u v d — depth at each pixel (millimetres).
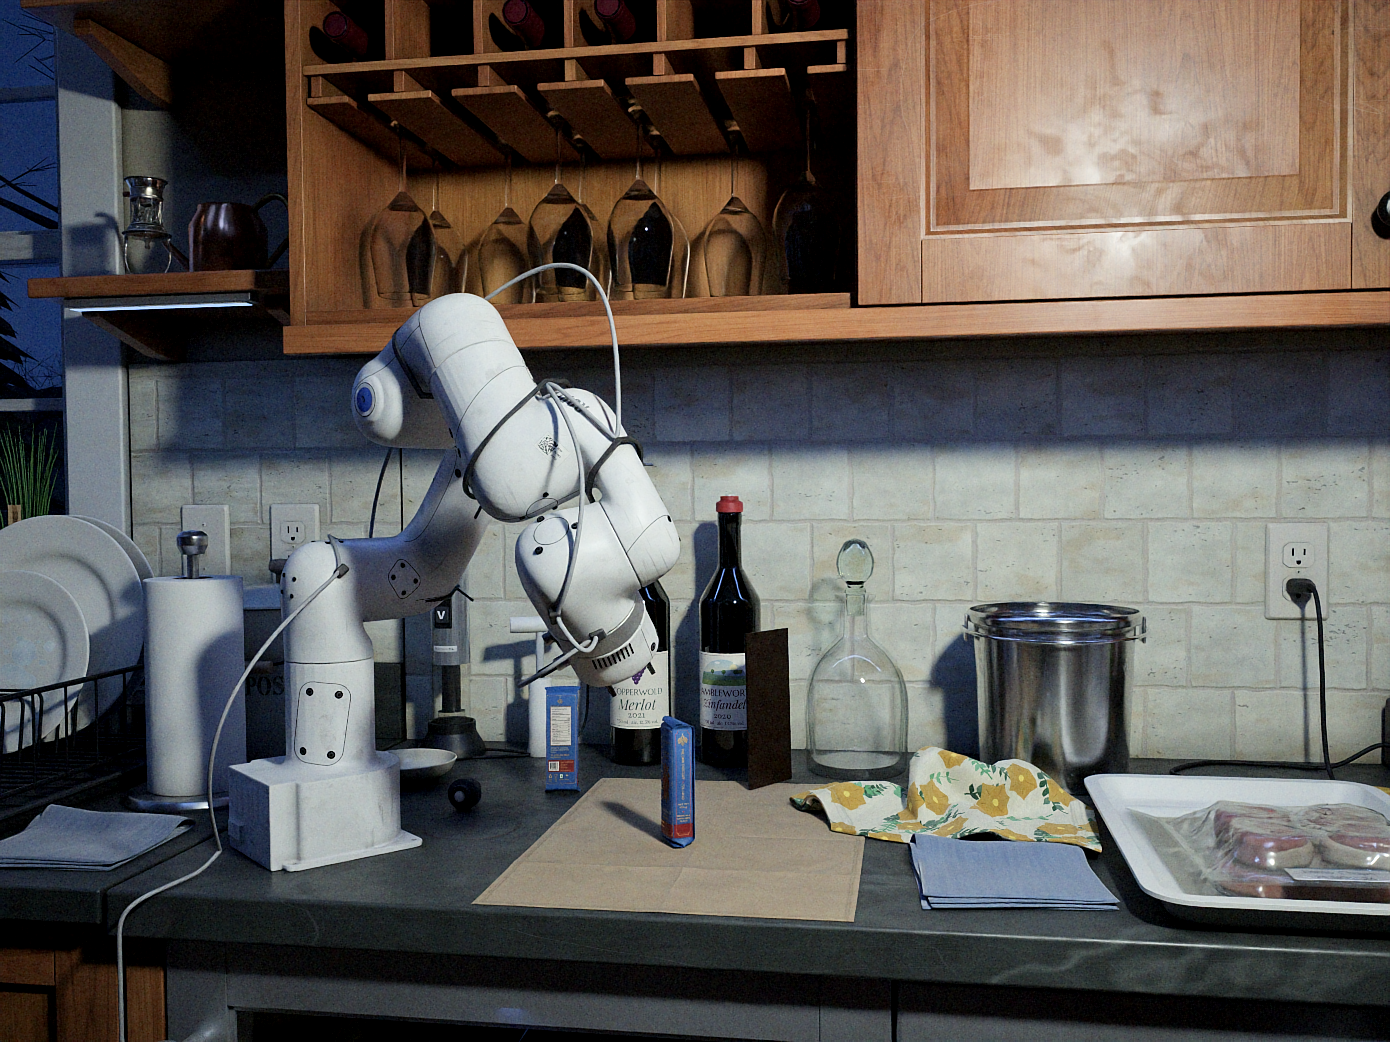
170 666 1307
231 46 1620
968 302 1228
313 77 1357
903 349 1546
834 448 1564
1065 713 1328
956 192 1224
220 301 1468
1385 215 1131
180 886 1053
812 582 1575
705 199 1580
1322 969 888
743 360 1579
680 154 1573
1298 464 1476
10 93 1878
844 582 1568
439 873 1082
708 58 1311
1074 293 1206
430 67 1331
